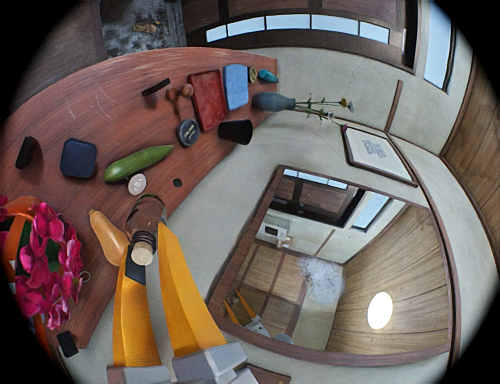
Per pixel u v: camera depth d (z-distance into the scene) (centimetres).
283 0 43.9
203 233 32.7
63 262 5.7
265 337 16.3
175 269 7.2
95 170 15.7
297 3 43.2
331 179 40.4
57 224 5.8
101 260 17.8
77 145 9.9
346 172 45.3
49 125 5.8
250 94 58.4
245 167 49.6
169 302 5.2
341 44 55.8
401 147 61.8
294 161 50.6
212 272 26.2
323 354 12.9
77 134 10.9
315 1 38.0
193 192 42.6
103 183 17.7
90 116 12.0
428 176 42.1
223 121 46.9
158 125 25.8
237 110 53.3
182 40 83.9
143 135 23.3
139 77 17.1
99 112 13.3
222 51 33.0
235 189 42.3
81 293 11.9
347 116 84.9
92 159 12.8
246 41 76.9
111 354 9.6
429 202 30.9
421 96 43.9
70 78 5.9
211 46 85.8
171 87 23.8
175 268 7.3
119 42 42.3
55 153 8.1
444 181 38.7
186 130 31.7
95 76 9.7
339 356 12.0
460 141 32.8
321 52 61.6
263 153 55.3
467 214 21.9
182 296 5.7
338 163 49.1
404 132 67.6
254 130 72.5
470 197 25.3
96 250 16.9
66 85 5.9
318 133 68.2
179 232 33.0
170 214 36.2
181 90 22.6
